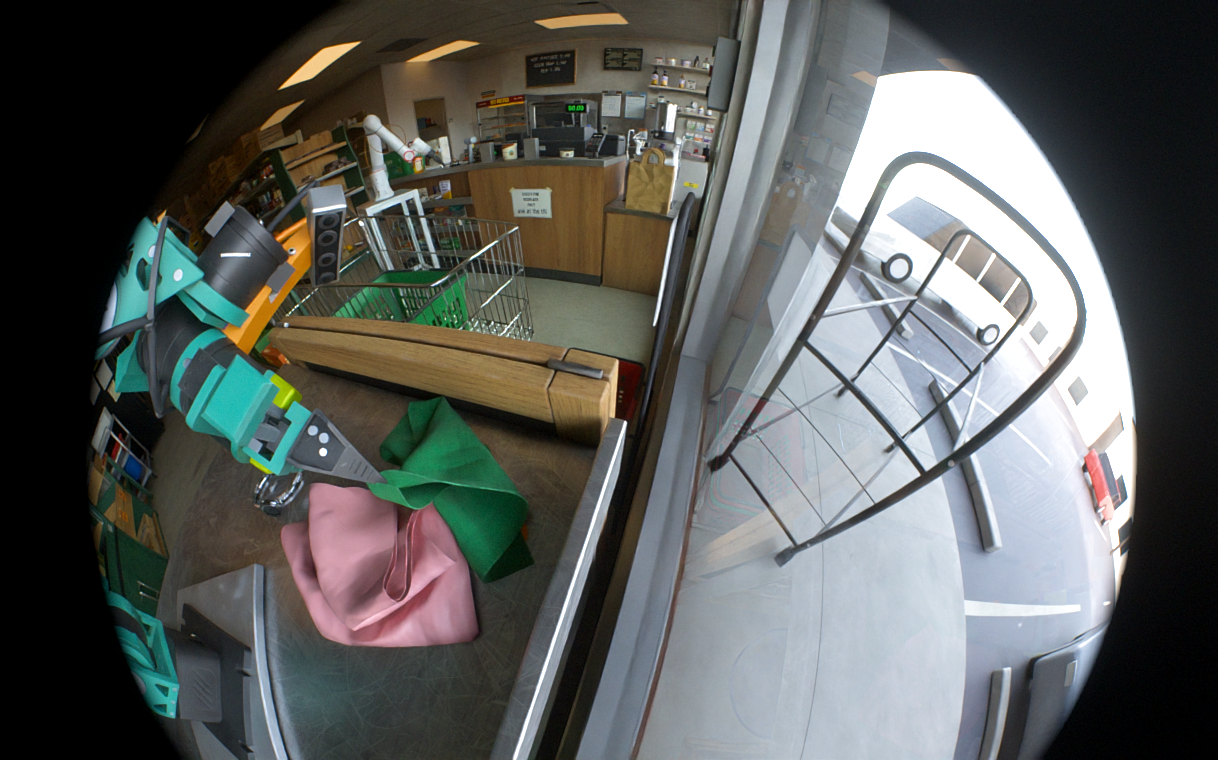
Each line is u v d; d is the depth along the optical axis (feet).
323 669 0.479
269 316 0.376
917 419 5.294
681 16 4.009
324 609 0.463
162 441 3.487
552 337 5.603
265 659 0.425
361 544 0.522
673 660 0.755
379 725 0.441
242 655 0.364
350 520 0.550
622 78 5.919
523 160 4.388
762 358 0.740
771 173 0.857
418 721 0.470
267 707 0.337
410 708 0.483
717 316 1.764
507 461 0.849
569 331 5.728
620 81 6.032
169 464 3.181
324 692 0.446
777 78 0.716
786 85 0.602
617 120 7.383
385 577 0.484
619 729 1.053
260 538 0.621
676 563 1.158
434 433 0.765
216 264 0.187
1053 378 0.511
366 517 0.578
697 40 6.126
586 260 6.199
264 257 0.274
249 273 0.260
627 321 6.015
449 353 0.764
